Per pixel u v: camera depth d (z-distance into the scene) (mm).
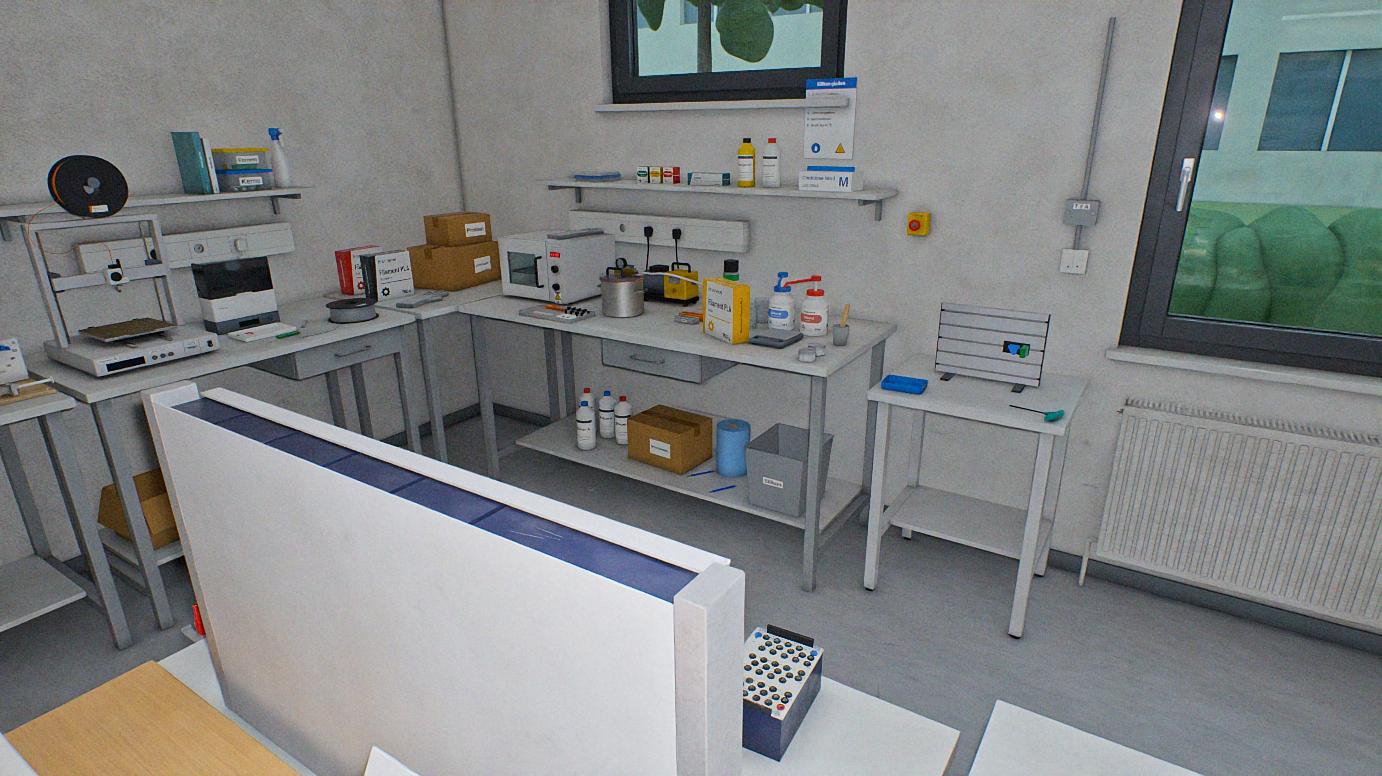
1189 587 2729
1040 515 2396
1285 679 2369
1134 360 2596
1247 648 2509
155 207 2997
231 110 3166
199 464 974
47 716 1091
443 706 803
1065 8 2445
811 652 1177
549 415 4366
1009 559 3033
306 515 850
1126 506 2648
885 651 2510
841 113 2937
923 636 2582
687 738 598
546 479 3756
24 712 2280
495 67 3838
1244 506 2450
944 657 2480
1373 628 2469
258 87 3238
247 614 1031
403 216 3943
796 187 3052
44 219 2714
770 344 2719
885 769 1063
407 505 728
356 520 791
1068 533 2924
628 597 590
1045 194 2631
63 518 2923
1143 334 2633
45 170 2692
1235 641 2543
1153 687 2340
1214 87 2361
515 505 729
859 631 2610
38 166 2674
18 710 2288
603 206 3713
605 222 3652
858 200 2788
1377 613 2338
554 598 642
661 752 623
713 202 3367
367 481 793
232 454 911
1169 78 2406
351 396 3874
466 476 788
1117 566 2853
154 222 2692
